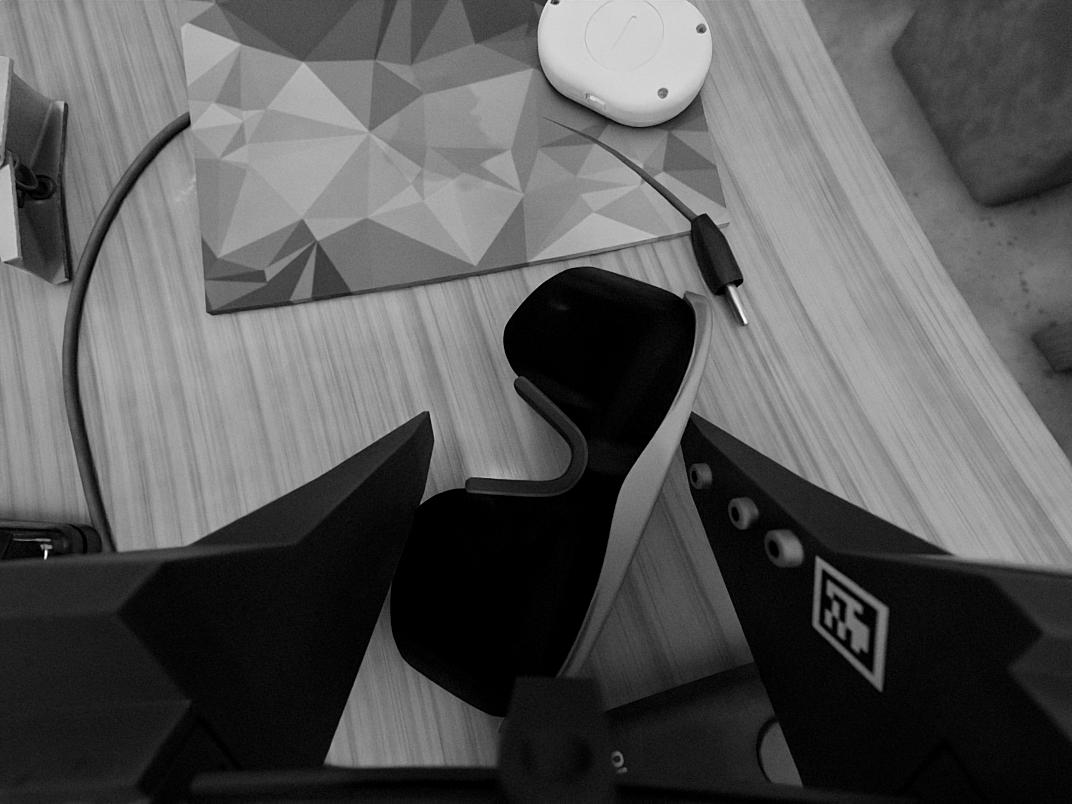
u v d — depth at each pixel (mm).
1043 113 911
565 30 162
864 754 70
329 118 175
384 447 105
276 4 186
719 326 155
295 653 78
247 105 178
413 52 179
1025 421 144
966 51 997
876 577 64
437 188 168
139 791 53
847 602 69
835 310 154
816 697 79
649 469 108
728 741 117
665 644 136
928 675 58
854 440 145
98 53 188
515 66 176
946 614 55
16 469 157
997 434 143
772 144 167
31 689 57
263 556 68
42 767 55
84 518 153
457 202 166
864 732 70
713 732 117
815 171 164
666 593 139
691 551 141
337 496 87
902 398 147
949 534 139
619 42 161
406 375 157
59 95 185
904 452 144
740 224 162
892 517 140
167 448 156
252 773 60
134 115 182
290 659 77
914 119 1112
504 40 178
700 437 111
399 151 171
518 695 54
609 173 165
